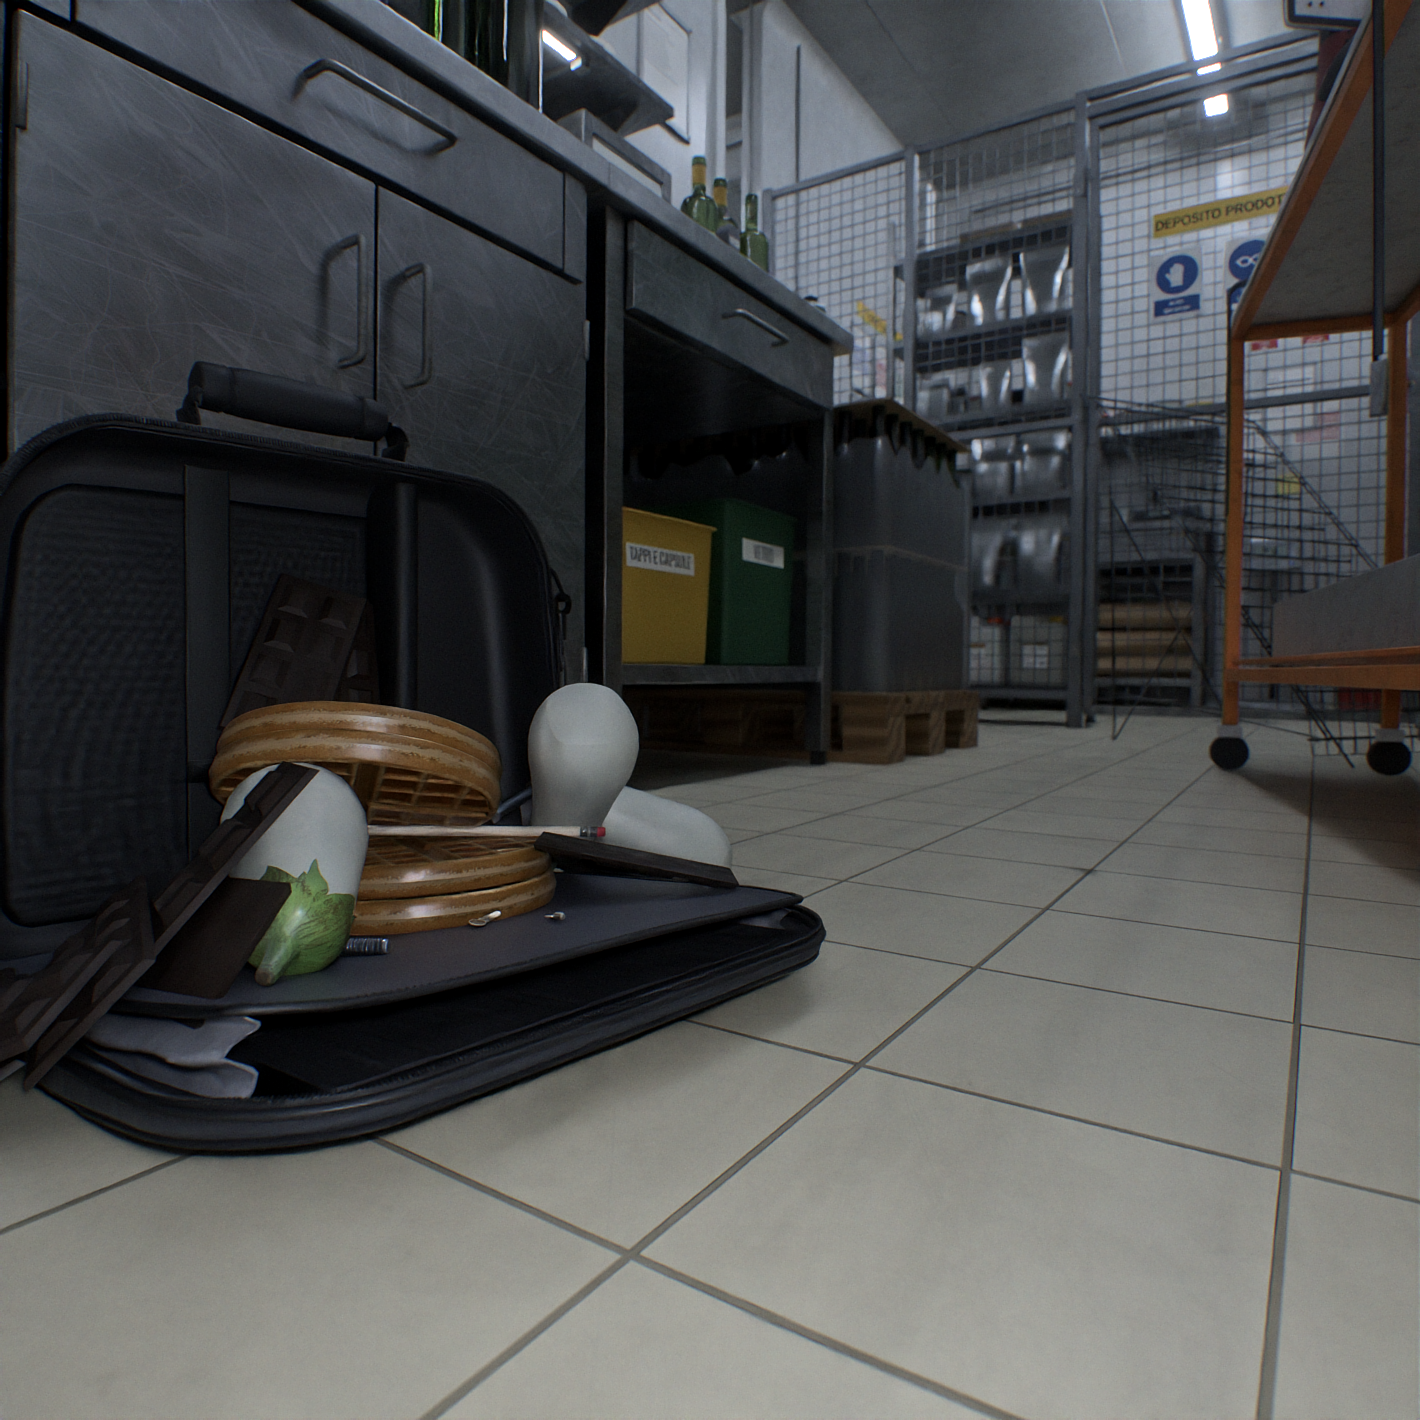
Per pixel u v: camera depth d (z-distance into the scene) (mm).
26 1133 371
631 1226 317
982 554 3451
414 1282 285
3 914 553
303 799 475
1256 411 4587
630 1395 241
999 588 3405
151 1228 310
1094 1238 310
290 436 881
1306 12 1517
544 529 1173
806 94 4147
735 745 2098
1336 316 1741
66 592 567
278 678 621
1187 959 617
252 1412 232
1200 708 3002
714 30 2710
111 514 584
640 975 480
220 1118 312
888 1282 288
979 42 4055
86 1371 244
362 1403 236
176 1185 337
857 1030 495
